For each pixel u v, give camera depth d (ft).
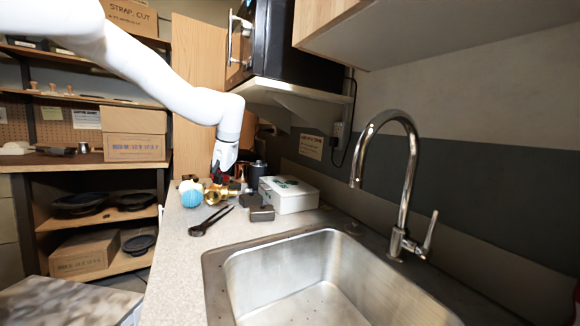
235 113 1.792
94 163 3.678
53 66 4.688
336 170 2.541
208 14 6.134
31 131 4.561
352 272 1.757
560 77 1.023
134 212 4.460
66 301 1.440
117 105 5.300
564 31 1.012
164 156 4.398
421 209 1.628
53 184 4.269
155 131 4.207
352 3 1.011
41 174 3.914
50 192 4.174
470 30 1.130
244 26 1.730
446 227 1.450
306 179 3.124
